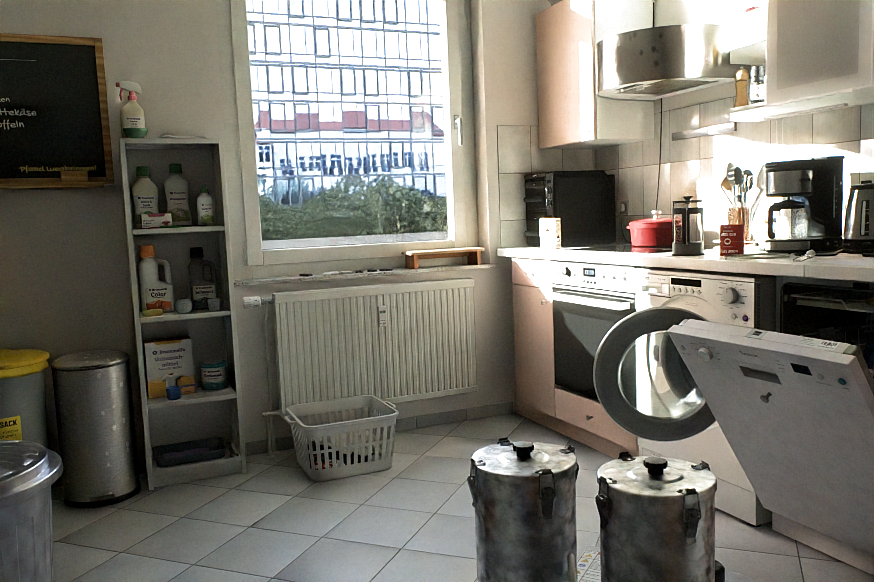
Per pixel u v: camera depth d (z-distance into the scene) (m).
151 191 3.107
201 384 3.341
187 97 3.234
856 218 2.434
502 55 3.827
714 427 2.571
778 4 2.489
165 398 3.139
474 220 3.978
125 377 2.969
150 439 3.273
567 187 3.678
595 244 3.878
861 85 2.240
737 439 2.278
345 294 3.477
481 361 3.925
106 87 3.105
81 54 3.048
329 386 3.484
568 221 3.696
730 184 2.984
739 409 2.158
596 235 3.767
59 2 3.012
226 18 3.395
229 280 3.125
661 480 0.981
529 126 3.917
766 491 2.339
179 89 3.219
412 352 3.638
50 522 1.714
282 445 3.527
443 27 3.822
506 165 3.882
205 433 3.365
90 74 3.067
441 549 2.414
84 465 2.879
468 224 3.966
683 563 0.947
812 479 2.080
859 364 1.675
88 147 3.087
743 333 1.978
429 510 2.737
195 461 3.150
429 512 2.721
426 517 2.675
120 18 3.105
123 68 3.125
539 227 3.780
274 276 3.578
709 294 2.533
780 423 2.031
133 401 3.248
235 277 3.505
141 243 3.193
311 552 2.431
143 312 3.039
